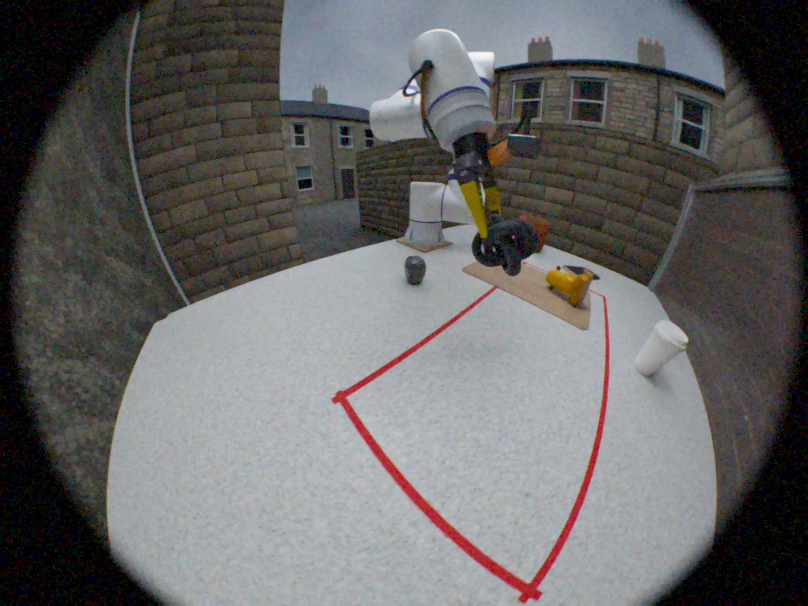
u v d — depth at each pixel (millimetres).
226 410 201
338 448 193
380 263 687
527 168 1383
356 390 270
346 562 79
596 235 1141
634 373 243
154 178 532
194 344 296
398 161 2569
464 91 172
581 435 180
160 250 722
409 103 289
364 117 10180
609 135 752
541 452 176
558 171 1189
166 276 760
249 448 165
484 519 119
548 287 559
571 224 1283
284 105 7575
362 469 173
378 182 3136
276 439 187
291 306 449
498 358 326
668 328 189
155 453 92
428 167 2222
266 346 329
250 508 102
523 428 210
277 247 1417
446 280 585
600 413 199
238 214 1085
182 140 568
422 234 805
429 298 498
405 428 223
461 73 162
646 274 881
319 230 4011
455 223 2264
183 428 148
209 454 137
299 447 185
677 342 163
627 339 330
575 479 131
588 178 1029
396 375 299
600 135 805
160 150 483
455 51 150
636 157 670
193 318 369
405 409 248
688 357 217
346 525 115
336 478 160
